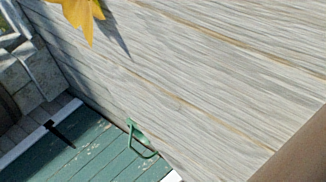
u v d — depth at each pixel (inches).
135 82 24.26
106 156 149.95
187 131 23.33
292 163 8.40
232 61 16.48
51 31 146.02
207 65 17.89
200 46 17.40
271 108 16.55
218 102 19.11
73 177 148.54
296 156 8.48
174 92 21.57
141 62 22.15
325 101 14.17
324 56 12.99
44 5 135.83
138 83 24.05
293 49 13.74
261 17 13.88
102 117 162.06
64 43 144.23
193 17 16.52
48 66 162.74
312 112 14.97
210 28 16.18
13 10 154.50
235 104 18.21
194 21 16.64
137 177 141.02
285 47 13.95
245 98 17.39
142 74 22.95
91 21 22.03
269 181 8.33
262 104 16.81
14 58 159.73
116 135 154.41
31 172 155.34
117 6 20.30
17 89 161.75
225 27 15.51
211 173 24.71
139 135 117.03
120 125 155.48
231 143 20.60
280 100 15.84
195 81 19.41
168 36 18.68
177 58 19.29
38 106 177.17
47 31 148.94
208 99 19.57
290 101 15.46
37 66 160.64
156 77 21.98
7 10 159.71
